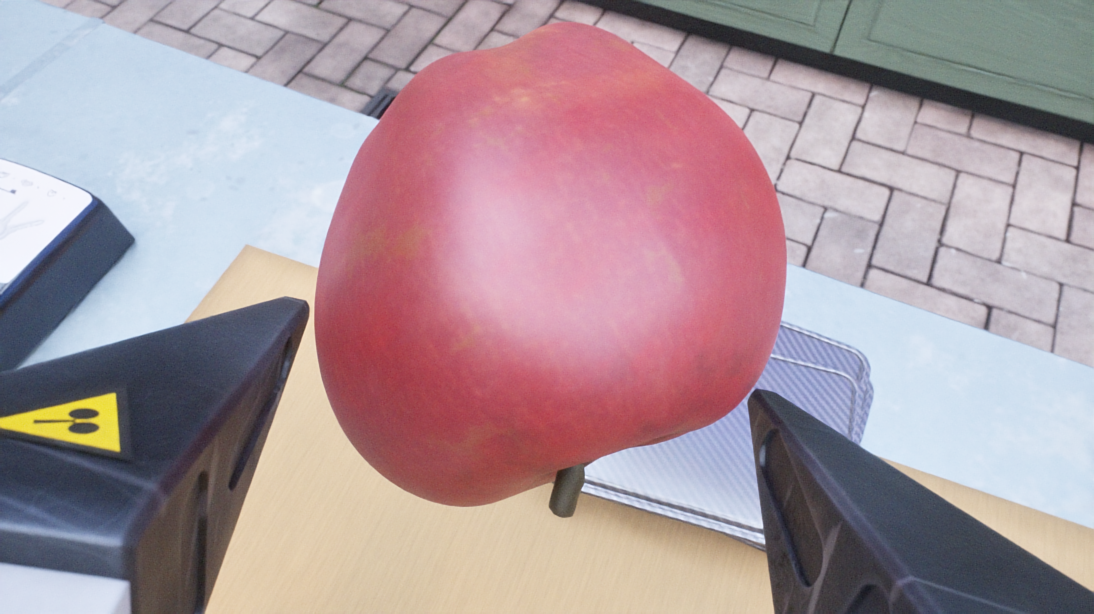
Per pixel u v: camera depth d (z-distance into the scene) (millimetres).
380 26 1859
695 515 238
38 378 79
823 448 108
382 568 247
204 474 78
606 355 87
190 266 315
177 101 371
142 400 79
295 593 243
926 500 100
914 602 78
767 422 118
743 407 256
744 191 98
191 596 85
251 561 249
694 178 94
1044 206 1529
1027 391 282
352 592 243
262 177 343
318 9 1895
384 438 99
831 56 1722
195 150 352
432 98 99
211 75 381
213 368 90
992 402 280
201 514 81
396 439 97
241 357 94
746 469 243
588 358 87
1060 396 281
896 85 1707
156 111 367
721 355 95
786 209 1529
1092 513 257
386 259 91
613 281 87
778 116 1680
